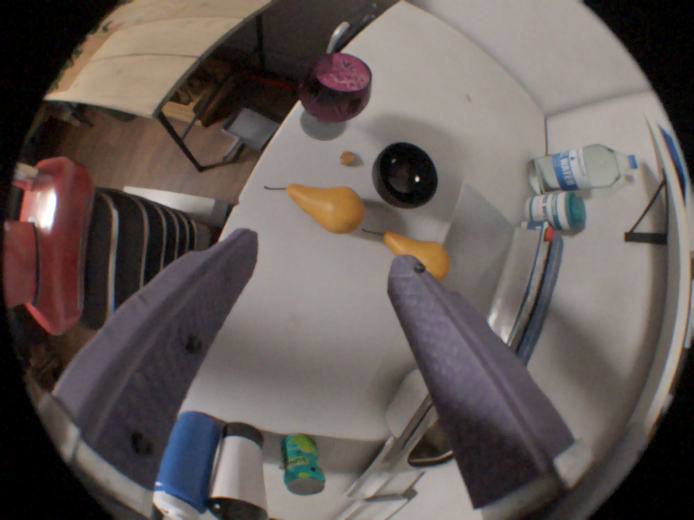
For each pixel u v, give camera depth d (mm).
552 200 371
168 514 69
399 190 353
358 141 342
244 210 306
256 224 312
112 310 300
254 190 308
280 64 864
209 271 64
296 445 306
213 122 894
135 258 365
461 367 55
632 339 165
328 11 491
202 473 174
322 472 263
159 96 225
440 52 379
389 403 358
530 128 470
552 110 488
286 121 313
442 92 381
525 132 461
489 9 260
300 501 354
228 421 309
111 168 723
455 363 57
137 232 363
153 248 435
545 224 375
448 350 63
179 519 73
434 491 399
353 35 411
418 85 366
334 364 353
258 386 323
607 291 270
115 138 700
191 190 900
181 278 55
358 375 365
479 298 423
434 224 384
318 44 698
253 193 308
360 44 330
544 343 395
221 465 202
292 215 324
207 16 214
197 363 54
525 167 457
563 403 269
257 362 321
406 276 105
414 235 375
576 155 296
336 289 347
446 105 384
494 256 429
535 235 396
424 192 338
